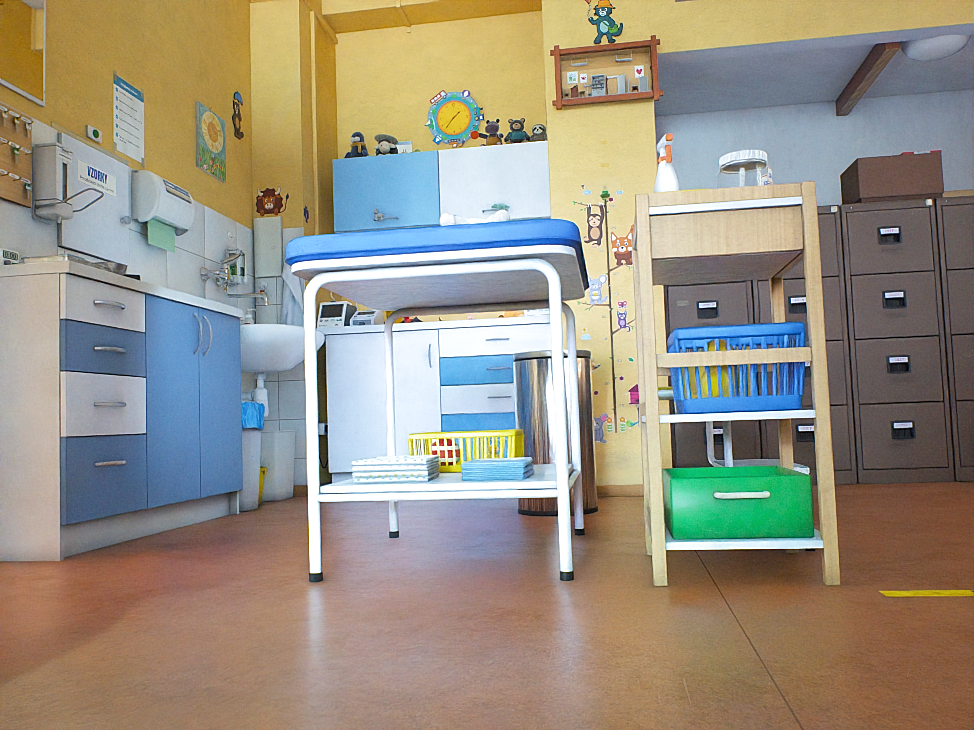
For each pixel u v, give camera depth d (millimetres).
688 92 4347
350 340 4256
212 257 3908
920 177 3863
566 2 3816
